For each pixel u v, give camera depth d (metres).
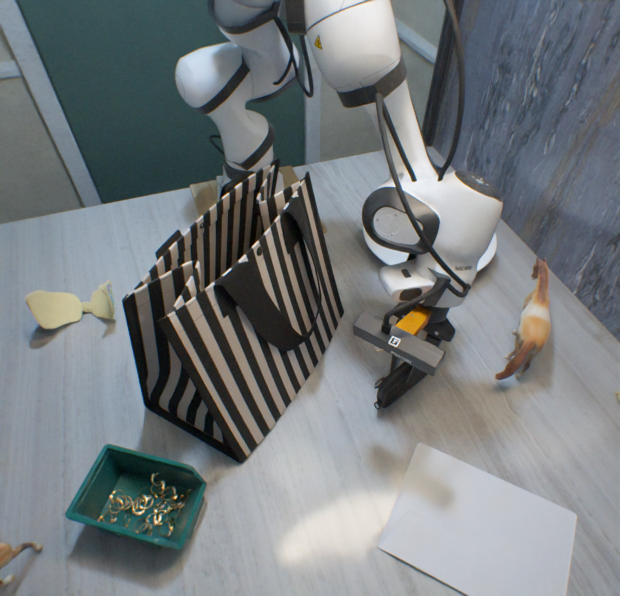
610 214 0.881
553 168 0.982
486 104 1.127
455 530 0.699
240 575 0.663
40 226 1.145
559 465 0.772
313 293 0.831
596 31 0.813
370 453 0.781
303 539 0.694
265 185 0.726
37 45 1.514
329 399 0.846
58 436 0.794
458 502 0.725
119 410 0.827
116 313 0.970
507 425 0.817
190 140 1.943
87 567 0.667
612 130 0.832
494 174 1.166
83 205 2.007
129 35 1.590
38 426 0.806
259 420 0.767
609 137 0.842
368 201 0.646
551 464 0.773
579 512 0.724
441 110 1.309
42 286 1.017
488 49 1.073
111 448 0.696
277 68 0.890
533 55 0.956
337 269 1.061
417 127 0.688
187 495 0.727
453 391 0.860
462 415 0.828
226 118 0.929
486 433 0.807
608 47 0.800
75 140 1.777
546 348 0.925
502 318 0.974
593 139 0.874
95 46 1.576
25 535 0.693
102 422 0.812
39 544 0.675
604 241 0.909
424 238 0.560
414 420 0.821
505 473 0.762
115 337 0.930
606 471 0.766
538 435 0.806
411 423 0.817
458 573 0.661
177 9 1.587
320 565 0.672
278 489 0.741
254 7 0.736
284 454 0.778
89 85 1.654
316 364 0.883
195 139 1.948
